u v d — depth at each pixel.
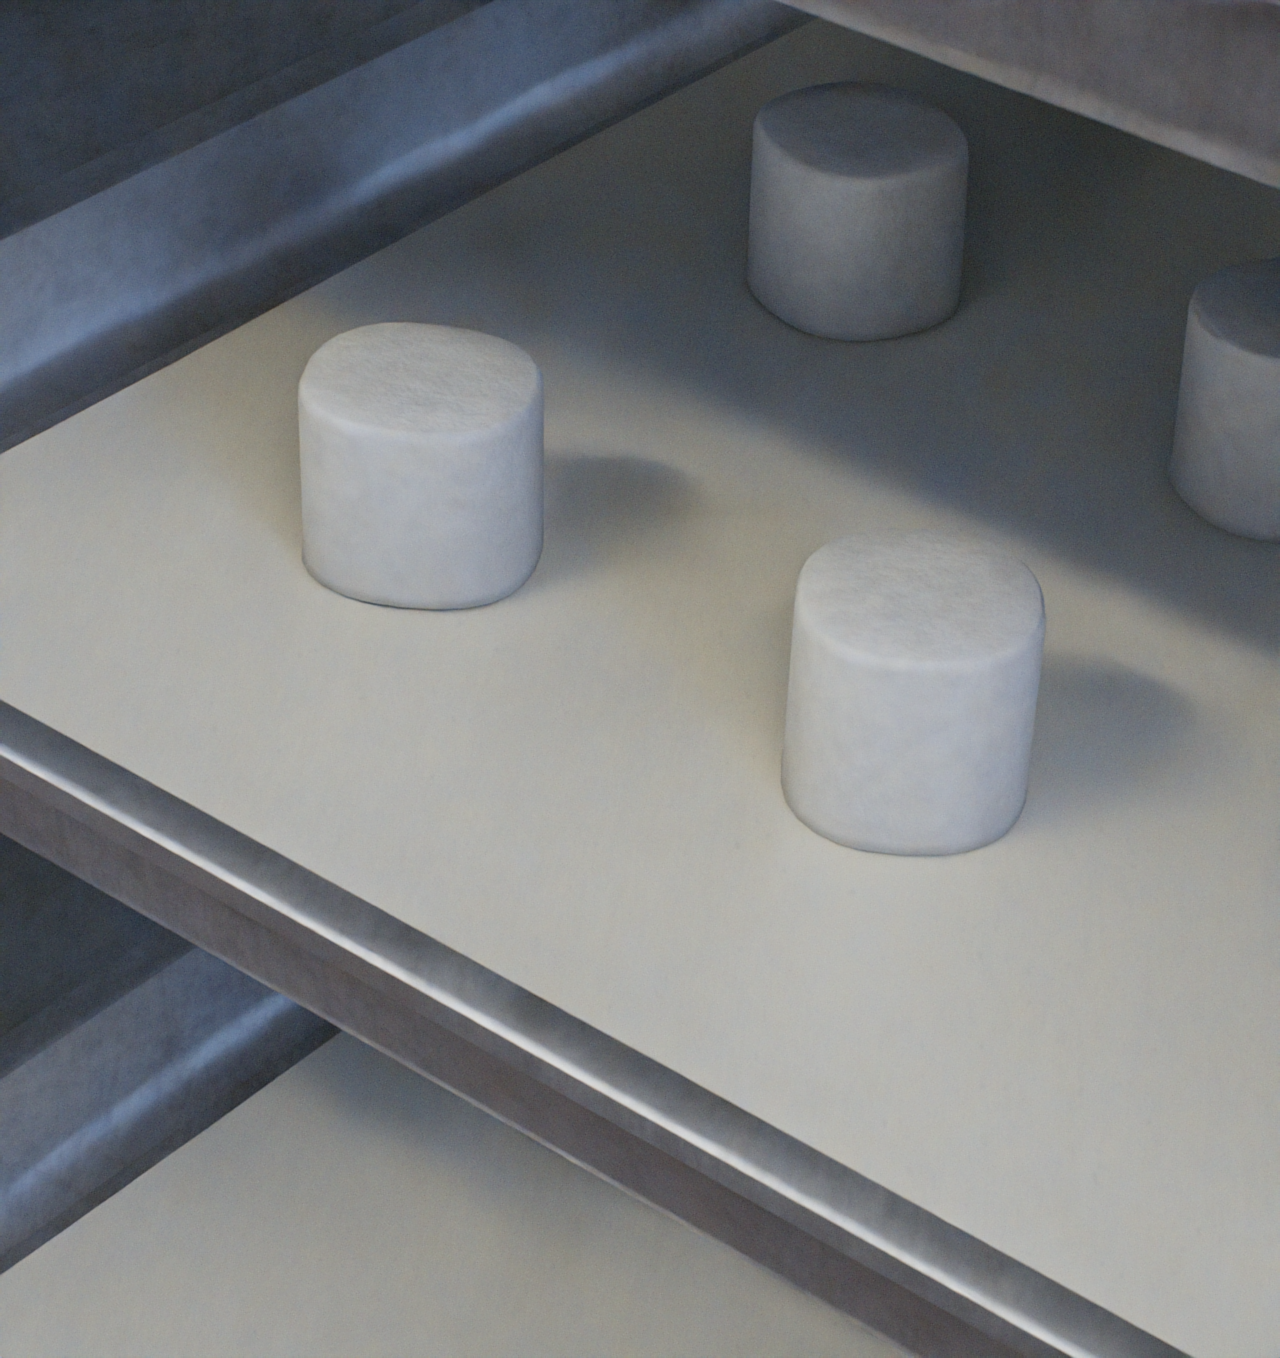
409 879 0.433
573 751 0.454
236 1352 0.562
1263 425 0.486
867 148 0.525
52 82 0.607
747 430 0.514
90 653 0.466
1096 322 0.541
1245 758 0.458
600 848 0.439
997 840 0.443
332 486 0.469
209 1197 0.587
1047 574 0.489
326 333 0.530
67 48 0.606
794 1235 0.376
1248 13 0.280
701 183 0.569
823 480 0.505
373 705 0.460
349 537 0.472
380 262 0.546
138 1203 0.585
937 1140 0.401
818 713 0.433
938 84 0.598
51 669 0.463
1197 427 0.495
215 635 0.471
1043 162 0.579
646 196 0.565
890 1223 0.362
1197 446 0.496
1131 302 0.546
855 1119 0.403
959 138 0.529
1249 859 0.442
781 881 0.435
